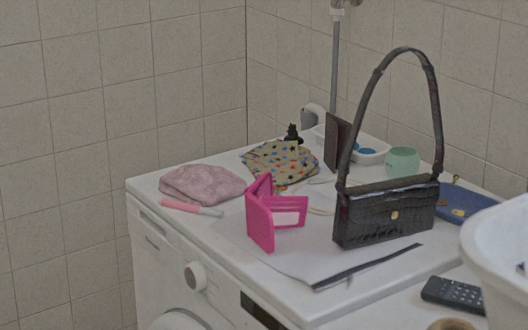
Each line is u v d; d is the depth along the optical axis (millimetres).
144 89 2286
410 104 1922
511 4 1623
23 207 2192
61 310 2364
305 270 1350
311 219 1535
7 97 2069
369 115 2051
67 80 2147
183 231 1526
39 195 2207
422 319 1250
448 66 1797
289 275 1353
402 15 1876
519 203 1063
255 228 1431
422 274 1377
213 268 1456
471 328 1116
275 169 1700
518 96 1661
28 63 2072
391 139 2004
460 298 1261
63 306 2363
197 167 1618
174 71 2322
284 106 2345
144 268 1730
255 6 2348
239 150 1827
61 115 2169
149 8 2216
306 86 2237
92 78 2185
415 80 1890
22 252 2233
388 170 1671
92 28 2140
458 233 1488
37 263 2272
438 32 1798
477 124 1767
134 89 2268
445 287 1290
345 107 2121
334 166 1706
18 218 2194
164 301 1684
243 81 2470
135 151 2334
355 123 1344
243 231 1495
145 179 1694
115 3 2154
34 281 2283
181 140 2411
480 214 1036
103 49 2177
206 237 1477
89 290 2397
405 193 1426
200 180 1598
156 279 1692
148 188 1656
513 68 1655
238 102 2485
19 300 2275
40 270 2283
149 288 1733
